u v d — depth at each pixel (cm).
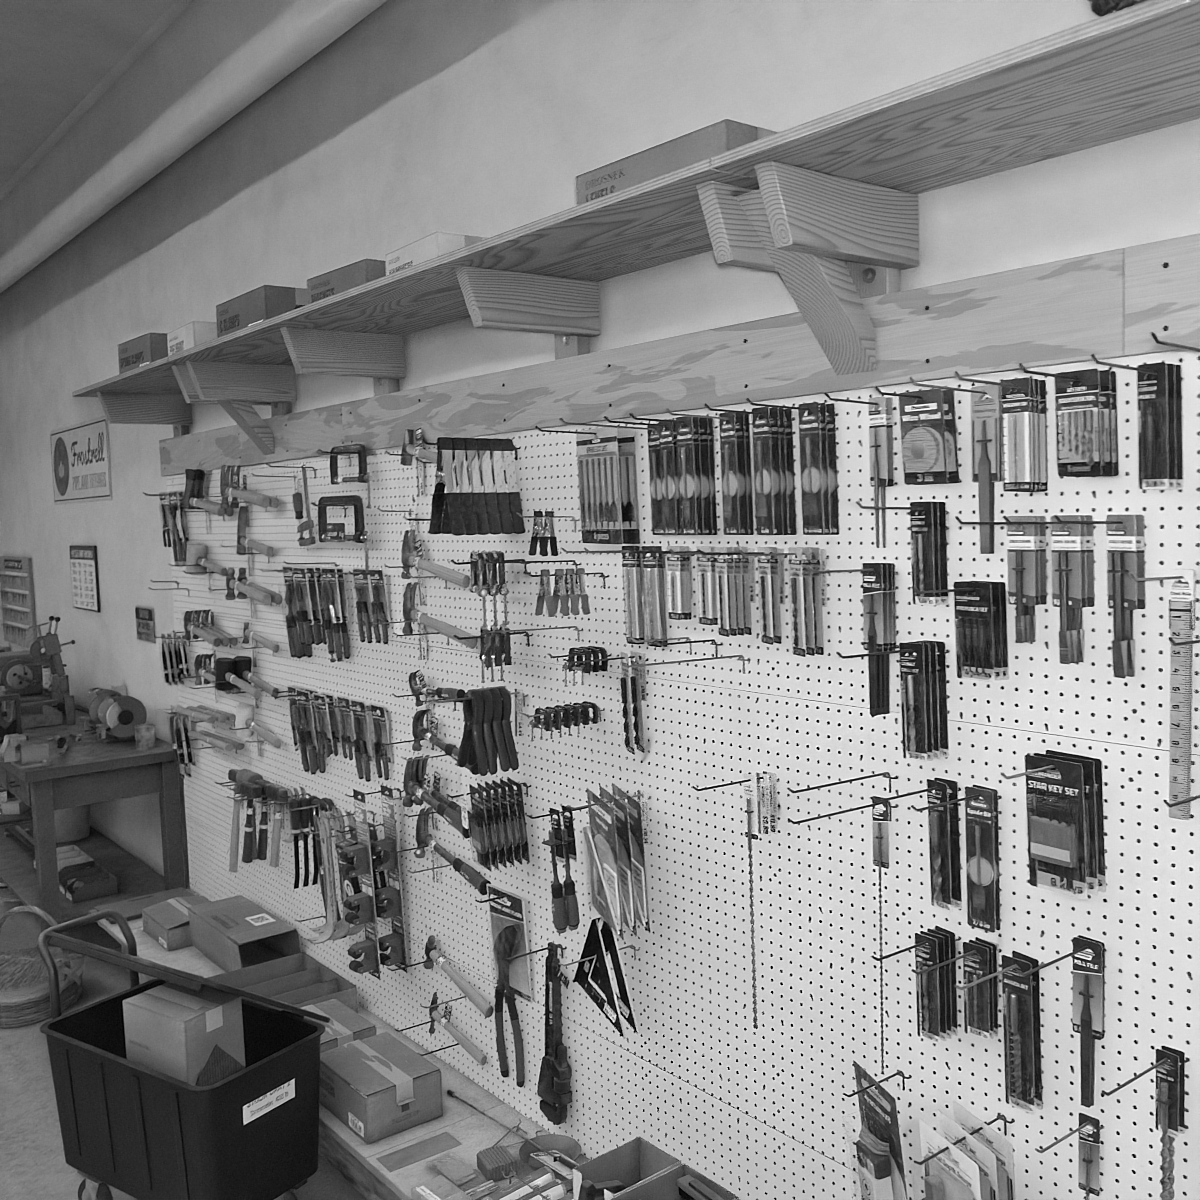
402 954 347.5
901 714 192.5
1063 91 148.6
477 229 302.7
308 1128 294.0
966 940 194.8
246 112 412.0
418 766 328.6
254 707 428.0
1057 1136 183.8
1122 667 165.6
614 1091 274.7
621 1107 273.0
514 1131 291.4
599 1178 258.5
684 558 238.0
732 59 228.5
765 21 221.2
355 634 362.7
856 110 157.0
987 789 186.8
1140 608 166.0
